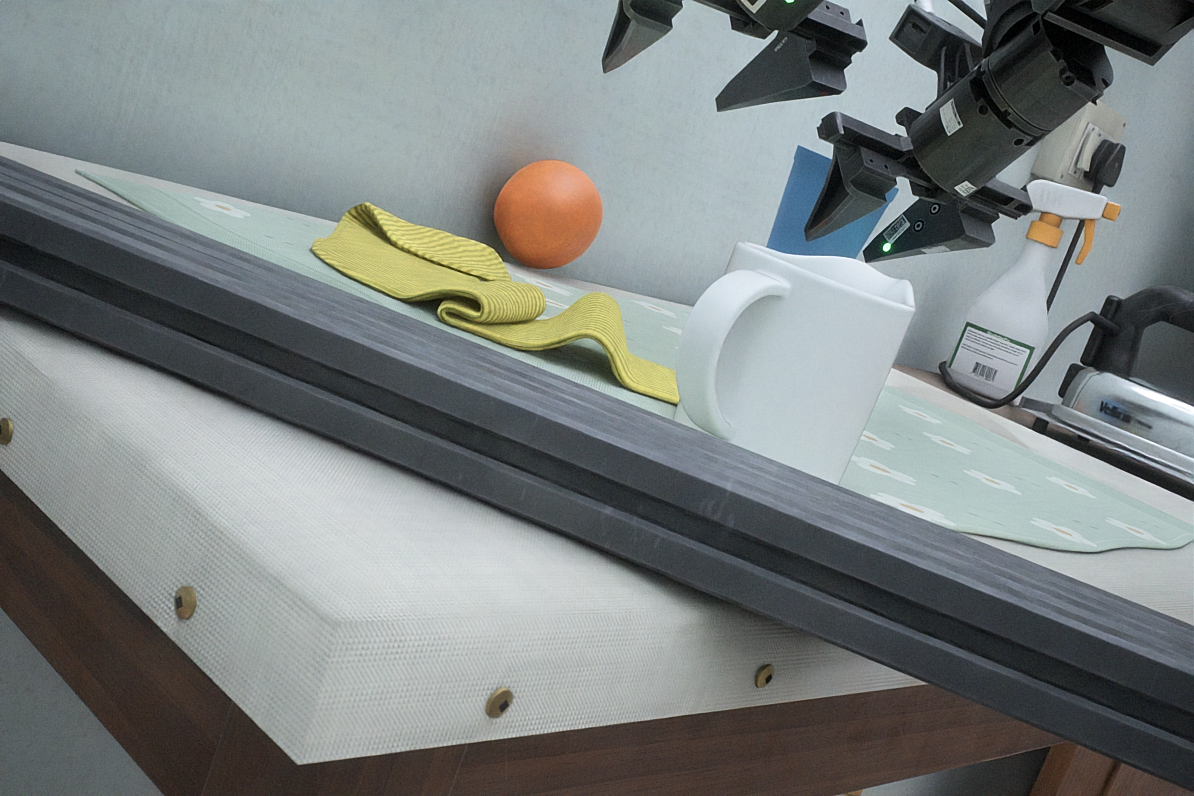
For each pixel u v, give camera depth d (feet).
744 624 1.281
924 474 2.290
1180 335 6.459
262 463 1.145
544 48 3.137
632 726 1.433
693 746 1.535
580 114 3.291
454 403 1.233
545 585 1.123
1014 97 2.557
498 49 3.047
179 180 2.635
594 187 3.137
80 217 1.342
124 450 1.113
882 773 1.922
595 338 2.030
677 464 1.207
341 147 2.860
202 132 2.631
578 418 1.238
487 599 1.052
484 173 3.153
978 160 2.661
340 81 2.799
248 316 1.259
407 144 2.973
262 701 0.965
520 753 1.315
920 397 3.514
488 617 1.026
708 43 3.504
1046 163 4.857
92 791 3.041
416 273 2.349
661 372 2.250
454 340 1.394
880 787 6.019
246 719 1.157
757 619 1.295
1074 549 2.097
